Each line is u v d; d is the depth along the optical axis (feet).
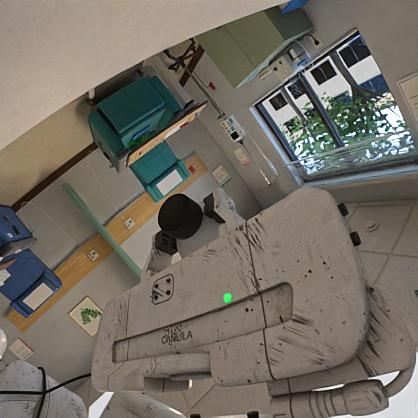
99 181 10.090
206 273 0.401
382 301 0.237
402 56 3.996
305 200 0.324
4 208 6.330
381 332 0.223
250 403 4.319
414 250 4.644
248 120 9.331
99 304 9.884
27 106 0.514
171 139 11.436
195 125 11.943
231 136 7.832
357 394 0.207
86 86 0.644
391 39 3.939
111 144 6.333
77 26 0.409
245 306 0.328
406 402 2.672
